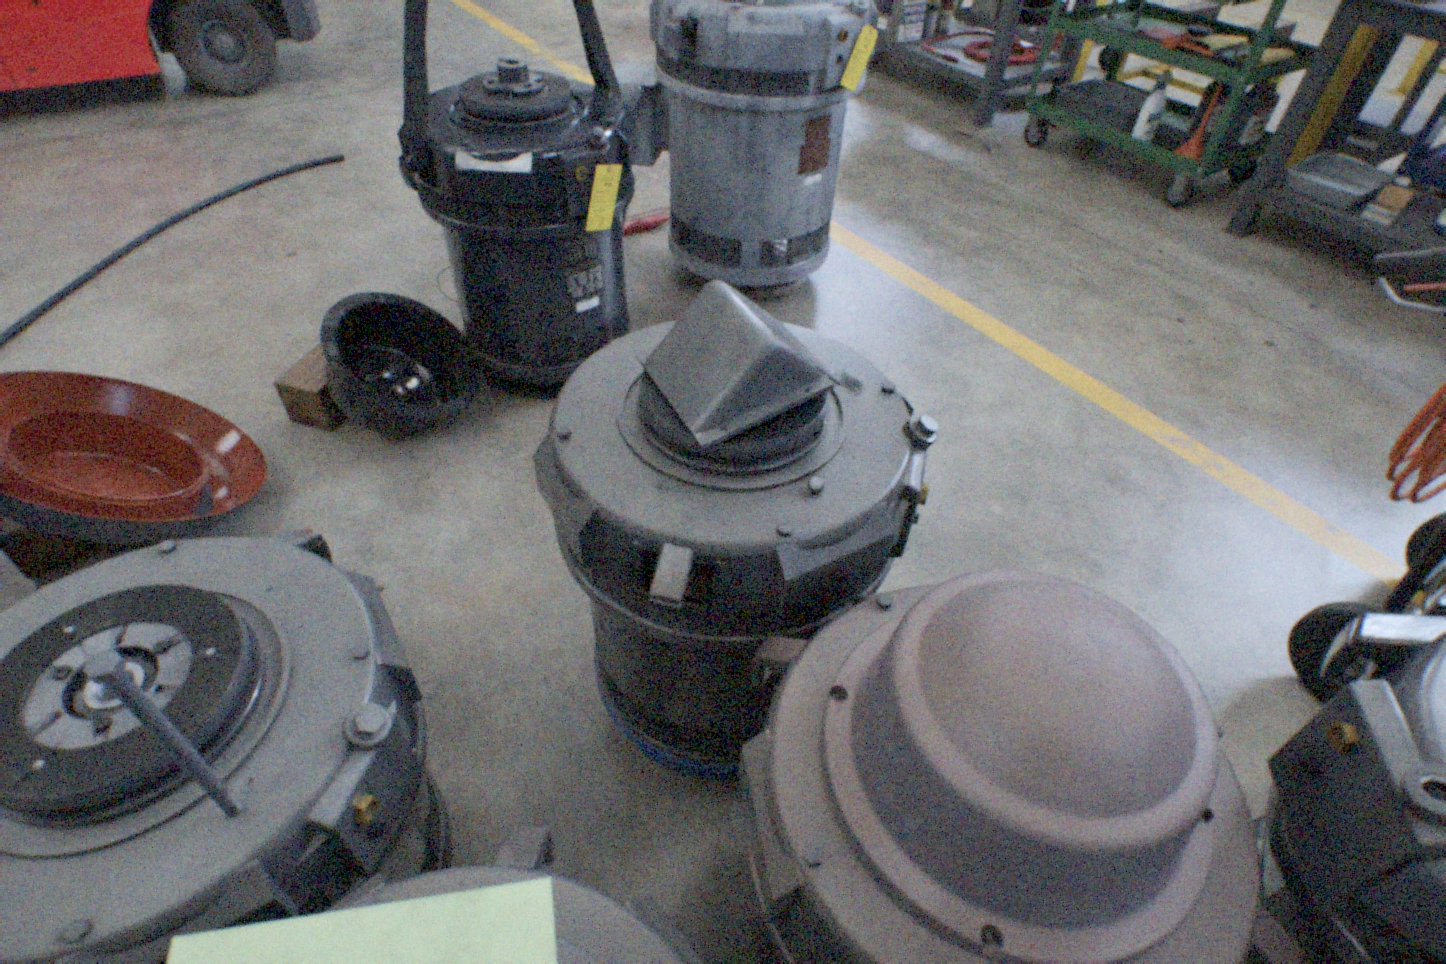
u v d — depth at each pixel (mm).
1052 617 750
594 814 1439
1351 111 3125
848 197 3351
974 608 786
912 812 753
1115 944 728
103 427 1908
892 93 4318
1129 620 783
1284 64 3044
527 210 1853
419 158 1820
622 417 1130
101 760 798
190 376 2326
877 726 797
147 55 3674
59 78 3568
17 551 1725
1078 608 766
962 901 748
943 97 4298
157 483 1955
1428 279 2995
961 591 846
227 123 3714
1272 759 919
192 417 2053
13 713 832
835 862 801
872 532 1031
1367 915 803
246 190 3215
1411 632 867
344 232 2987
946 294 2802
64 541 1774
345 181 3305
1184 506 2066
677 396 1067
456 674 1638
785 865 814
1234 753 1566
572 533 1061
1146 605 1826
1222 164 3241
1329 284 2943
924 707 747
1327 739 834
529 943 536
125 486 1893
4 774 785
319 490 2007
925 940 752
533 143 1801
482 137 1817
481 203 1840
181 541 1077
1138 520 2024
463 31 4889
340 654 957
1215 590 1865
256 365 2374
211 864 780
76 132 3582
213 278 2721
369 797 876
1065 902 709
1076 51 4044
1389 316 2791
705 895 1346
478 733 1545
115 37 3580
